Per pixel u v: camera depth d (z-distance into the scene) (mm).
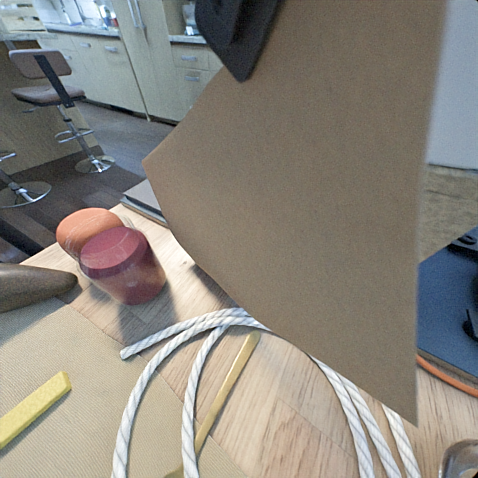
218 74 98
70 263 323
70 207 1584
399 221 69
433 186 142
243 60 78
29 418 191
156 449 182
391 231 73
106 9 2697
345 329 119
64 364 226
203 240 210
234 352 233
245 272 178
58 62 1483
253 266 164
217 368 223
